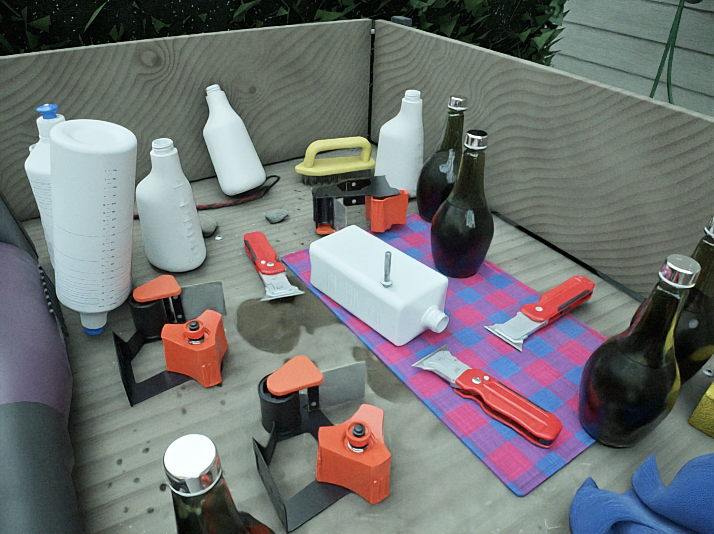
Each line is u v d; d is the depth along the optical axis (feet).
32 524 1.203
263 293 2.460
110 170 1.717
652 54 7.206
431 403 1.921
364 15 4.921
